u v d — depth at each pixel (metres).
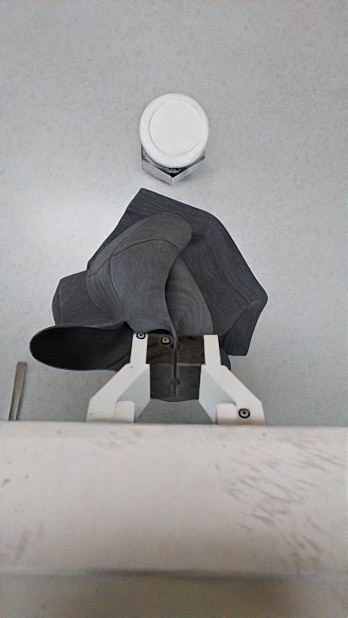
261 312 0.427
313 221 0.424
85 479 0.112
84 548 0.100
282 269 0.426
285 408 0.439
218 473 0.114
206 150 0.413
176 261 0.302
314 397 0.439
